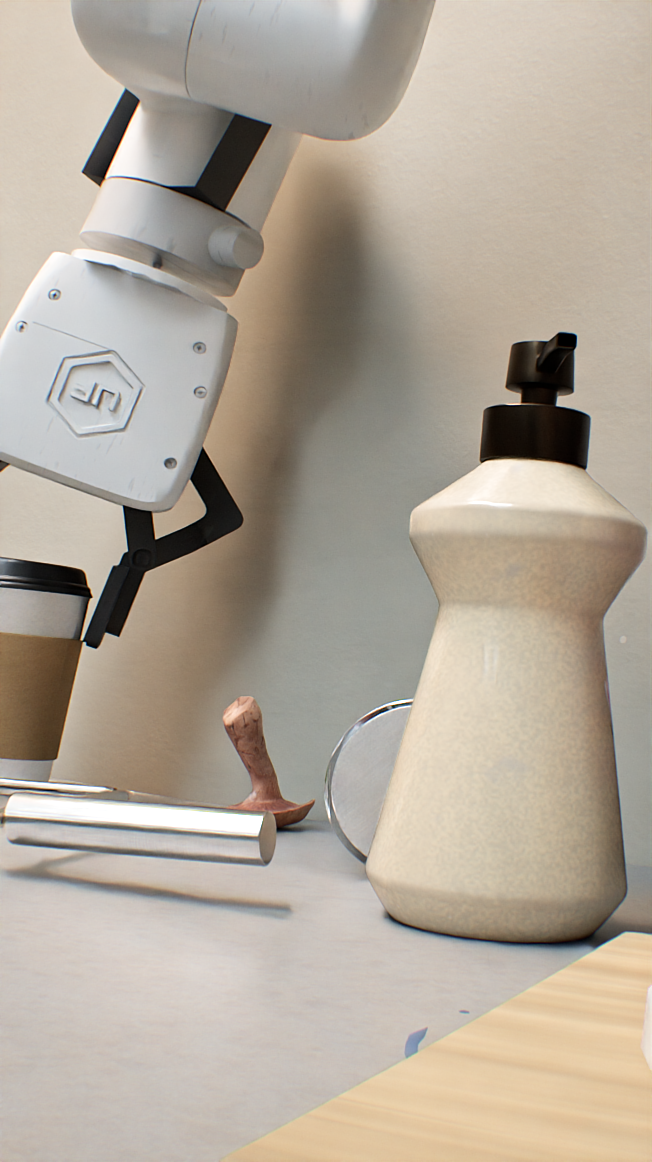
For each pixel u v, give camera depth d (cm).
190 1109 21.2
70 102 77.3
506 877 37.0
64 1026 25.2
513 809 37.5
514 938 37.4
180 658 68.9
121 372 61.5
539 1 63.9
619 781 57.7
